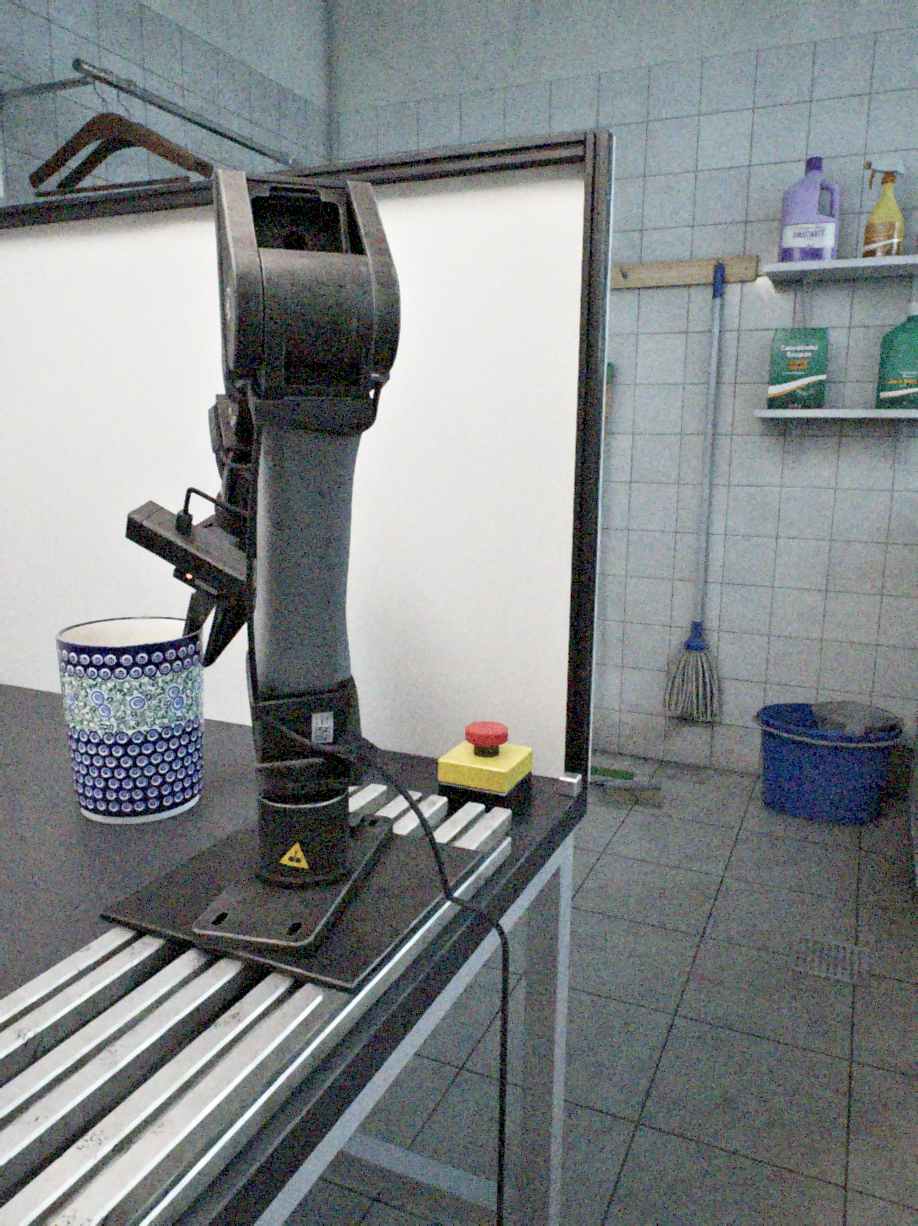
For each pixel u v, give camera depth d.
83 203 1.054
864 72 2.482
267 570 0.549
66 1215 0.370
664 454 2.871
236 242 0.474
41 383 1.153
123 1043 0.473
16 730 1.084
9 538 1.224
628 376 2.875
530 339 0.880
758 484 2.774
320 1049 0.517
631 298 2.831
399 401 0.950
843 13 2.478
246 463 0.754
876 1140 1.416
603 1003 1.749
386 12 2.989
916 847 2.234
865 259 2.382
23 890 0.711
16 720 1.121
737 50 2.597
